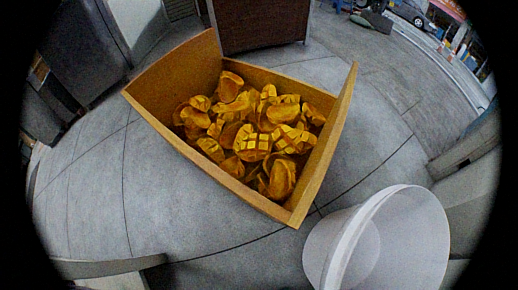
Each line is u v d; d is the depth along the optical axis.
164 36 1.120
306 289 0.246
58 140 0.544
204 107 0.400
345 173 0.397
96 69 0.492
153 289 0.225
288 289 0.237
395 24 1.868
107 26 0.422
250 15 0.533
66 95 0.442
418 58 0.925
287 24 0.630
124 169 0.421
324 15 1.256
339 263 0.128
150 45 0.966
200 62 0.416
